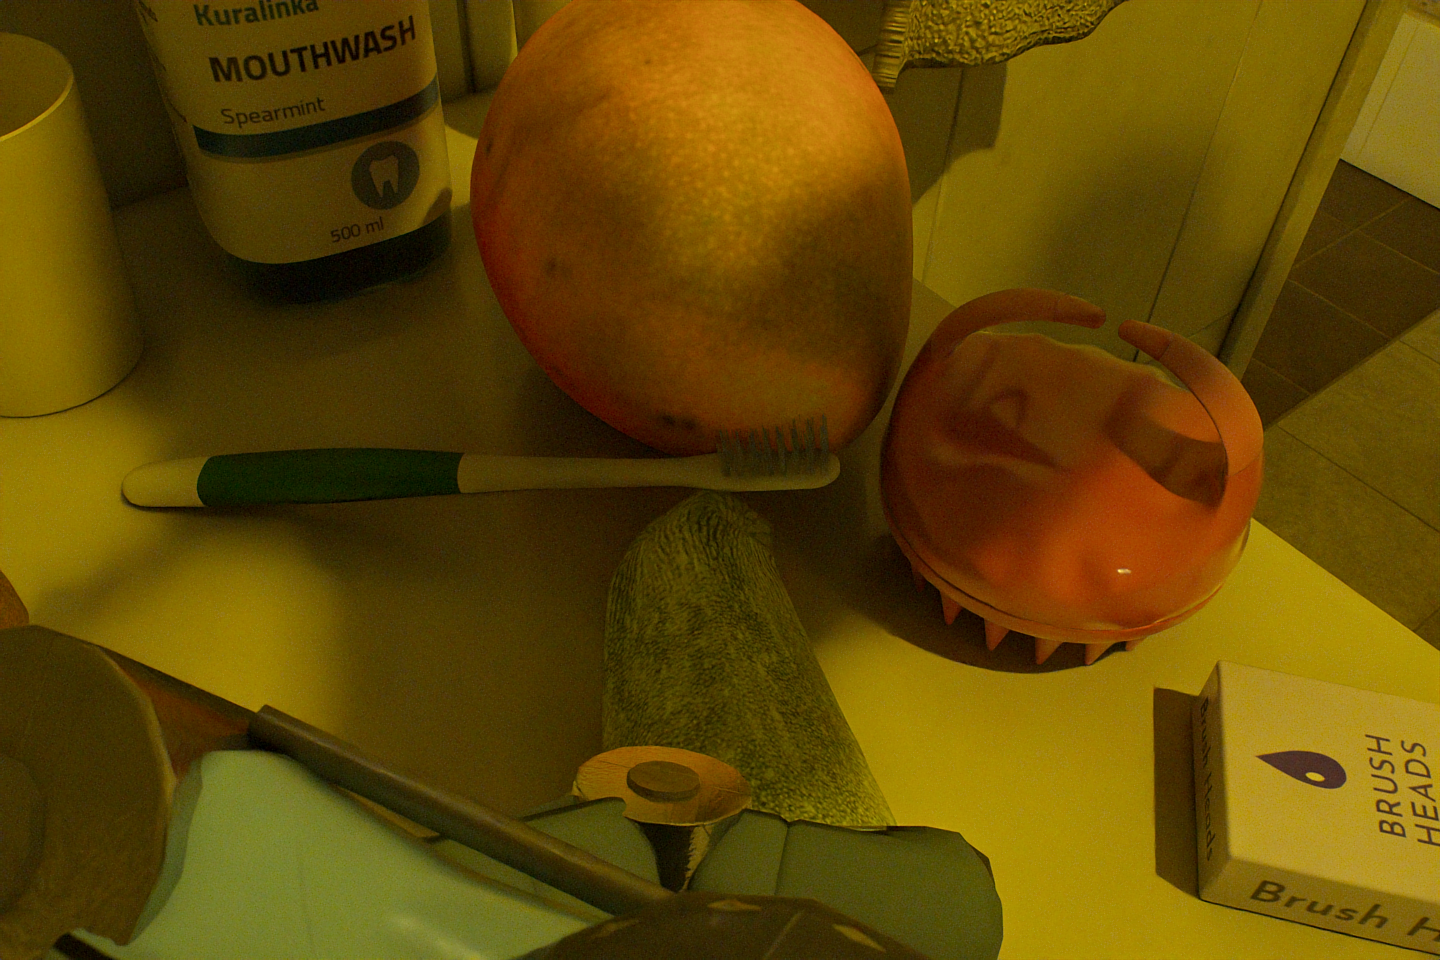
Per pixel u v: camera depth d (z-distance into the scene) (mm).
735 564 273
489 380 369
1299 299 1831
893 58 506
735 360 284
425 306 393
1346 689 277
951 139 715
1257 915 261
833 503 339
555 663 299
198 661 296
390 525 328
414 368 372
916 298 404
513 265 305
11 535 322
